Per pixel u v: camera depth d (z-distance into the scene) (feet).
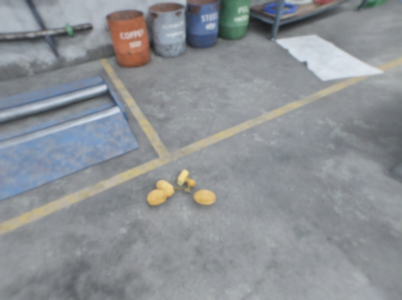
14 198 3.804
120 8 6.924
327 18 9.231
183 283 2.809
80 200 3.713
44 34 6.154
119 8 6.911
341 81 5.934
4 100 5.755
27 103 5.375
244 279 2.813
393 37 7.383
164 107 5.479
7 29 6.121
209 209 3.492
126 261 3.017
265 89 5.841
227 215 3.412
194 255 3.032
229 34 8.130
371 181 3.754
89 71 6.960
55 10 6.266
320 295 2.698
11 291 2.897
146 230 3.301
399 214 3.376
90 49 7.218
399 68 6.136
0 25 6.044
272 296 2.686
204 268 2.917
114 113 4.929
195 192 3.718
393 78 5.846
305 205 3.484
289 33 8.437
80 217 3.498
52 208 3.631
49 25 6.391
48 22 6.346
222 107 5.376
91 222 3.431
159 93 5.936
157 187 3.676
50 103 5.366
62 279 2.913
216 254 3.029
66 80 6.609
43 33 6.138
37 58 6.718
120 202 3.650
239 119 5.026
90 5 6.536
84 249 3.154
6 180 3.956
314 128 4.708
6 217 3.571
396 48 6.886
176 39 7.104
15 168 4.083
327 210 3.414
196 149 4.417
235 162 4.142
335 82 5.916
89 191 3.828
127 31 6.296
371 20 8.531
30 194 3.843
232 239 3.160
